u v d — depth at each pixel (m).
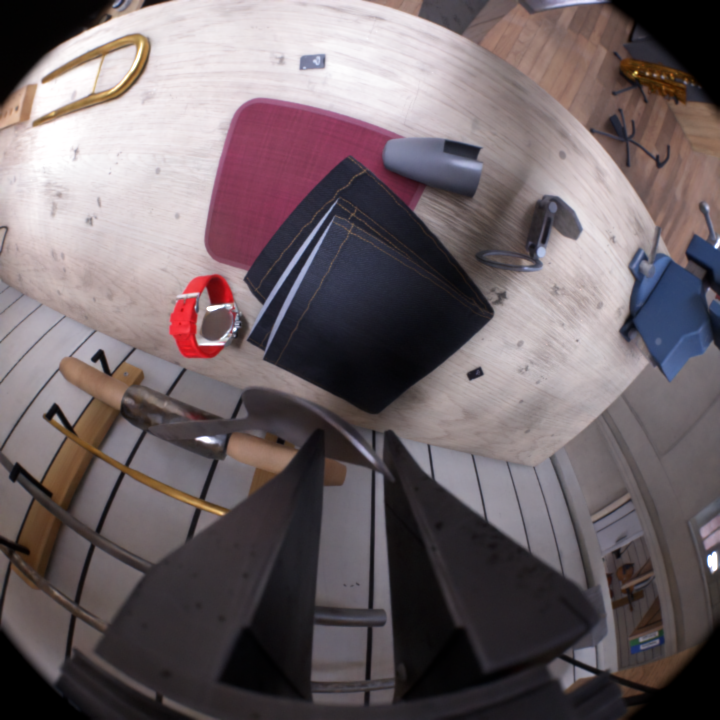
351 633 0.177
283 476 0.059
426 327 0.251
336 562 0.235
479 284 0.232
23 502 0.093
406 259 0.211
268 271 0.225
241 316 0.265
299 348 0.279
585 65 0.300
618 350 0.264
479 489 0.384
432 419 0.359
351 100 0.134
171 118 0.125
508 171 0.160
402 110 0.138
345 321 0.254
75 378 0.177
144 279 0.232
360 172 0.164
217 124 0.139
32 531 0.076
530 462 0.448
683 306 0.135
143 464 0.217
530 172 0.156
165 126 0.129
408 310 0.244
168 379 0.305
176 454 0.246
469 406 0.341
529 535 0.340
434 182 0.150
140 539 0.163
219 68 0.101
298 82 0.121
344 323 0.255
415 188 0.178
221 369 0.315
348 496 0.301
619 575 1.241
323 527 0.261
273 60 0.104
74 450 0.159
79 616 0.052
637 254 0.172
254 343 0.283
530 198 0.171
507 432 0.379
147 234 0.198
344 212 0.188
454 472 0.392
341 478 0.249
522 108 0.118
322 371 0.298
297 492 0.054
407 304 0.240
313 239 0.204
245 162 0.163
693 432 0.520
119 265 0.216
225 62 0.098
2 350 0.151
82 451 0.164
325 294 0.234
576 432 0.387
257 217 0.196
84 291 0.233
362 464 0.084
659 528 0.536
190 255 0.218
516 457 0.432
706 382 0.495
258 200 0.186
